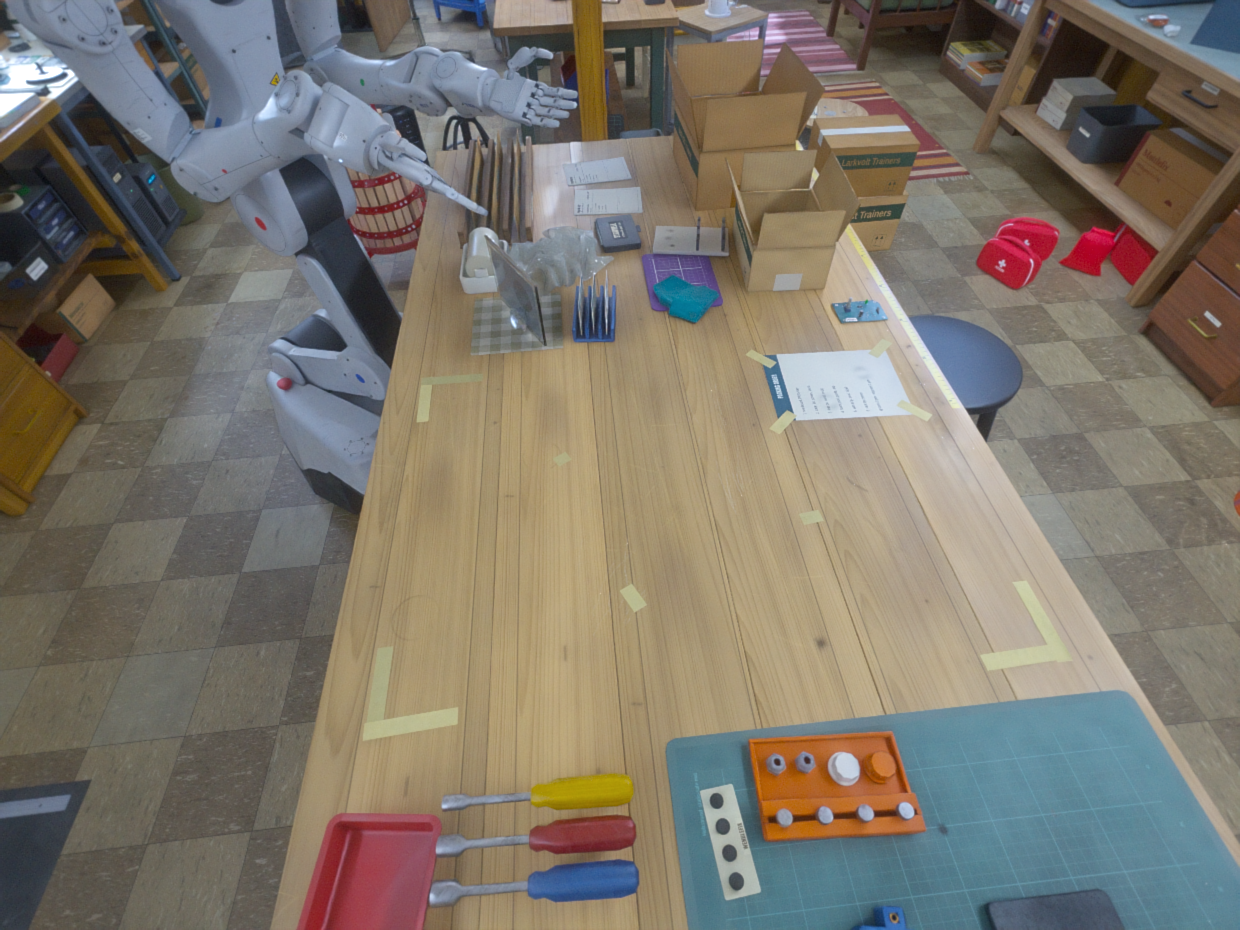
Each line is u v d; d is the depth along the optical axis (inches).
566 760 24.54
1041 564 29.61
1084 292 99.71
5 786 56.90
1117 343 91.77
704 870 22.07
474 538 31.24
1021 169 125.80
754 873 21.95
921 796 23.41
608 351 40.12
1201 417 82.13
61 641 65.68
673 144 56.67
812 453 34.28
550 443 35.18
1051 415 82.97
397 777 24.30
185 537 73.65
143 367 93.22
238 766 57.43
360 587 29.63
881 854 22.27
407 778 24.27
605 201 52.17
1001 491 32.36
